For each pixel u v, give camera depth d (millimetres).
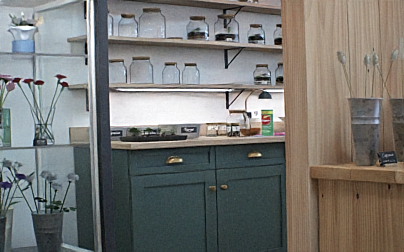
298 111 1775
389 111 1969
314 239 1769
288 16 1786
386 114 1961
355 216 1674
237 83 4651
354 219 1676
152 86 3993
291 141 1797
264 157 4050
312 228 1764
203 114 4482
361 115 1692
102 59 3165
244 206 3960
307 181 1760
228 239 3891
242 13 4677
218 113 4555
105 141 3177
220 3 4315
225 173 3865
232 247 3909
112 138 3813
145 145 3497
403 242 1570
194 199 3748
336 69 1834
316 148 1771
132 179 3505
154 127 3972
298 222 1788
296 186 1789
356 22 1884
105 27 3172
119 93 4108
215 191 3824
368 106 1685
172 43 4134
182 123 4276
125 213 3546
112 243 3198
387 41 1965
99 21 3153
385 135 1959
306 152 1760
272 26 4841
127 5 4136
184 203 3708
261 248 4041
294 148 1790
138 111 4188
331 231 1732
